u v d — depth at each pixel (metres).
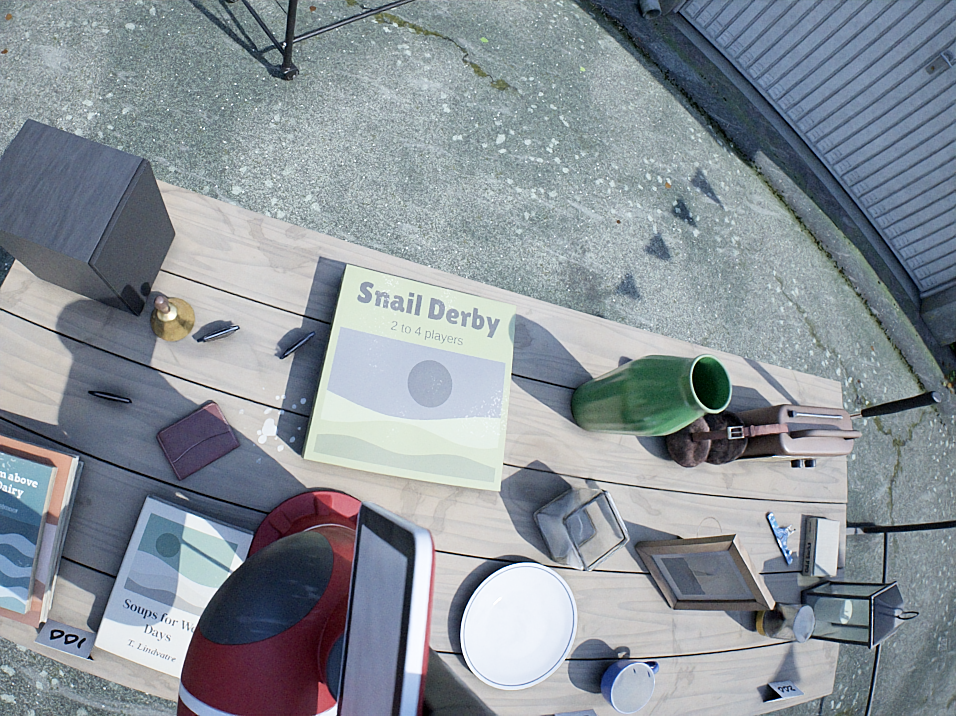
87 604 0.531
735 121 2.567
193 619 0.537
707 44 2.849
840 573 0.781
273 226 0.859
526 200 1.940
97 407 0.659
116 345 0.706
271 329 0.780
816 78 2.436
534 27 2.444
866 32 2.103
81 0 1.862
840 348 2.030
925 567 1.565
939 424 1.997
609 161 2.151
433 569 0.211
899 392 2.014
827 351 1.998
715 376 0.626
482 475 0.694
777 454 0.744
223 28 1.965
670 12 2.894
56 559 0.521
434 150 1.939
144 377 0.697
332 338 0.737
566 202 1.986
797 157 2.601
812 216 2.404
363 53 2.079
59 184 0.552
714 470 0.840
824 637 0.652
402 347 0.756
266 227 0.855
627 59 2.532
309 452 0.655
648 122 2.344
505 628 0.639
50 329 0.694
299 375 0.758
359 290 0.781
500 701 0.586
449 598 0.652
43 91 1.642
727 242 2.125
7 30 1.713
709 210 2.184
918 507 1.718
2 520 0.489
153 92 1.752
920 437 1.919
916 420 1.962
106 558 0.569
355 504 0.680
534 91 2.229
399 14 2.244
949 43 1.784
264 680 0.289
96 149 0.584
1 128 1.537
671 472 0.821
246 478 0.670
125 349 0.708
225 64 1.886
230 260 0.813
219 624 0.318
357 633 0.277
